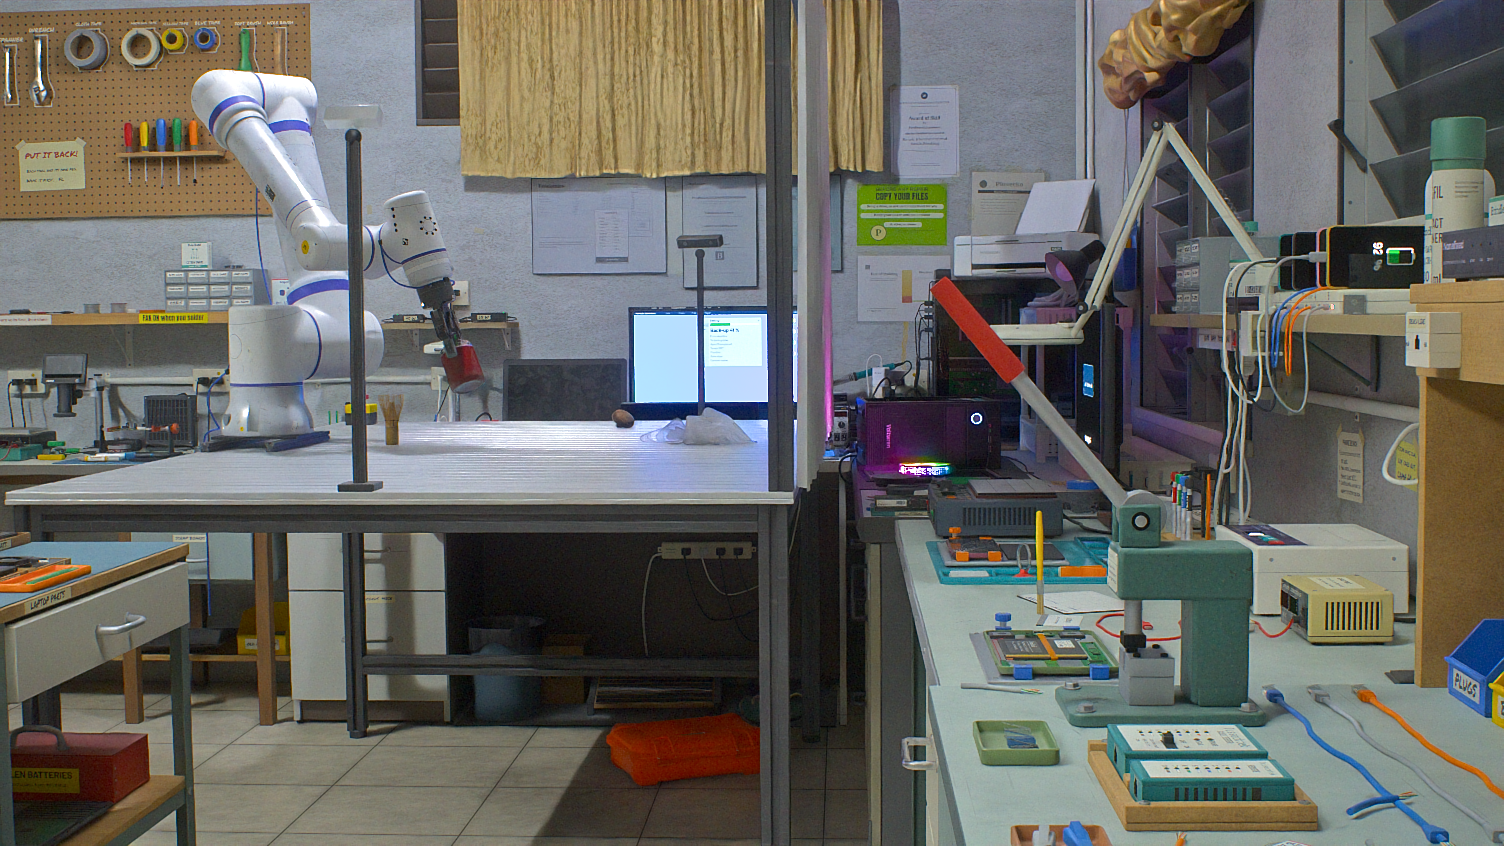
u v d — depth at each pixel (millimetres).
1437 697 1603
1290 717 1534
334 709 4926
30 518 2888
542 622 5042
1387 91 2604
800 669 4677
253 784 4285
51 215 5419
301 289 3956
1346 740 1448
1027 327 2623
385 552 4827
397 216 3712
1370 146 2610
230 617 5492
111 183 5403
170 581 2559
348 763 4487
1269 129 3078
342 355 3936
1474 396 1625
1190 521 2446
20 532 2657
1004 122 5276
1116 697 1570
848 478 5367
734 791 4203
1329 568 2142
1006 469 4196
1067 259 4361
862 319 5330
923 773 3232
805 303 2807
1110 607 2226
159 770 4418
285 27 5346
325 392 5431
